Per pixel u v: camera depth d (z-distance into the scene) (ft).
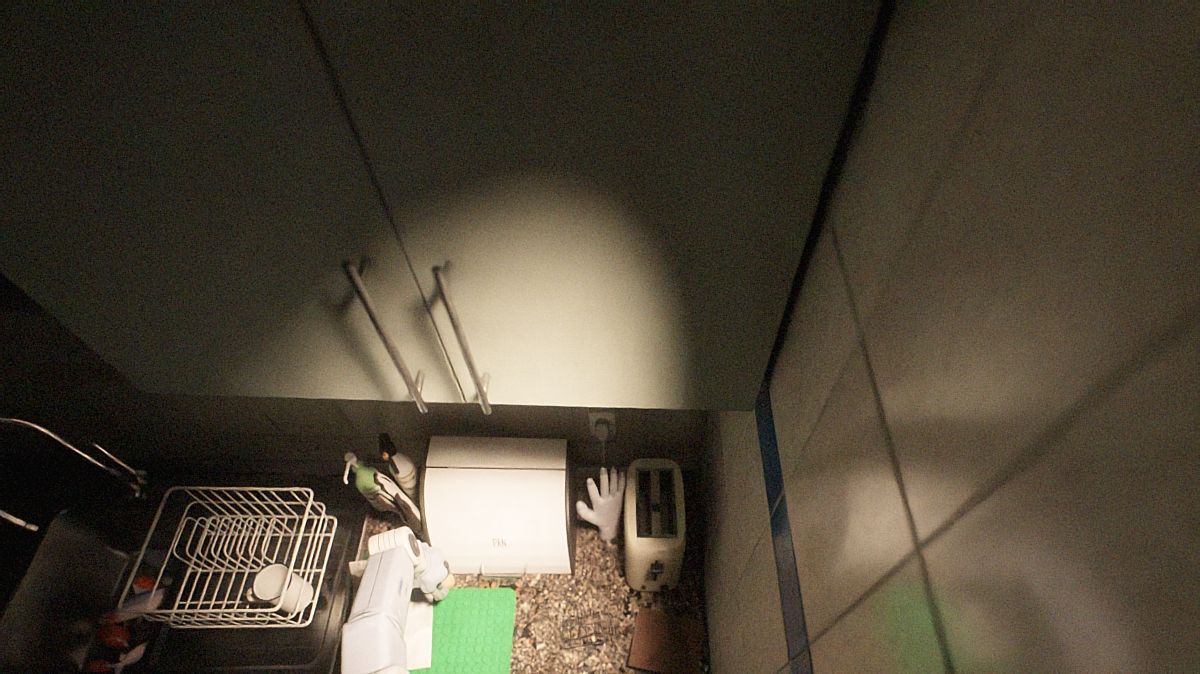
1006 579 0.769
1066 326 0.661
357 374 1.865
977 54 0.823
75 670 3.676
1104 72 0.606
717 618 3.265
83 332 1.657
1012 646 0.759
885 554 1.130
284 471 3.860
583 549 3.846
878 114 1.144
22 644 3.374
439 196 1.336
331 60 1.086
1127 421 0.581
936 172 0.934
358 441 3.660
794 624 1.753
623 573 3.795
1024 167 0.728
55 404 3.216
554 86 1.141
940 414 0.928
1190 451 0.517
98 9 1.003
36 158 1.222
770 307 1.684
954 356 0.887
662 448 3.884
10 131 1.172
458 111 1.175
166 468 3.766
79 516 3.674
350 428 3.536
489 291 1.588
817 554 1.535
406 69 1.104
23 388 3.088
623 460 4.000
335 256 1.467
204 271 1.491
